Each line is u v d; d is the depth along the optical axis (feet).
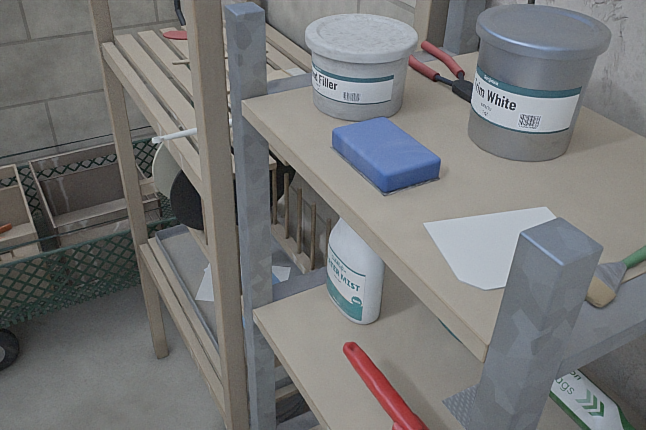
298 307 3.070
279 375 4.329
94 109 7.002
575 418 2.511
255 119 2.315
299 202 4.335
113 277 6.064
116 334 6.642
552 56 1.828
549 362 1.348
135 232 5.426
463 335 1.490
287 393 4.224
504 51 1.911
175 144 3.312
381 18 2.369
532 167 2.054
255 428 3.676
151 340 6.590
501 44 1.883
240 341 3.518
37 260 5.719
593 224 1.806
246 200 2.675
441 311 1.547
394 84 2.231
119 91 4.689
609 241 1.743
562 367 1.399
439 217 1.810
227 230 3.041
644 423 2.585
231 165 2.850
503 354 1.373
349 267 2.823
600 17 2.353
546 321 1.234
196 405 5.947
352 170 2.004
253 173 2.615
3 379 6.122
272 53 4.274
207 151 2.747
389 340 2.913
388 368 2.777
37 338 6.563
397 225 1.772
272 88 2.486
